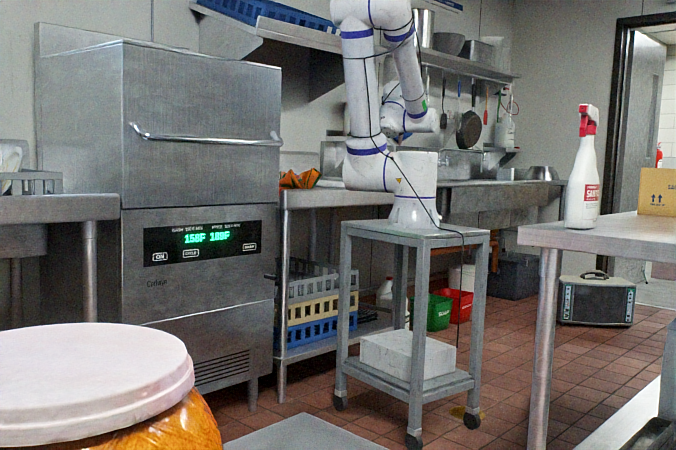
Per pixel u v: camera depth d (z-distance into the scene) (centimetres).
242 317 230.1
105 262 198.7
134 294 195.6
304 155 340.1
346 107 354.7
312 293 270.6
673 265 169.3
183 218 206.3
